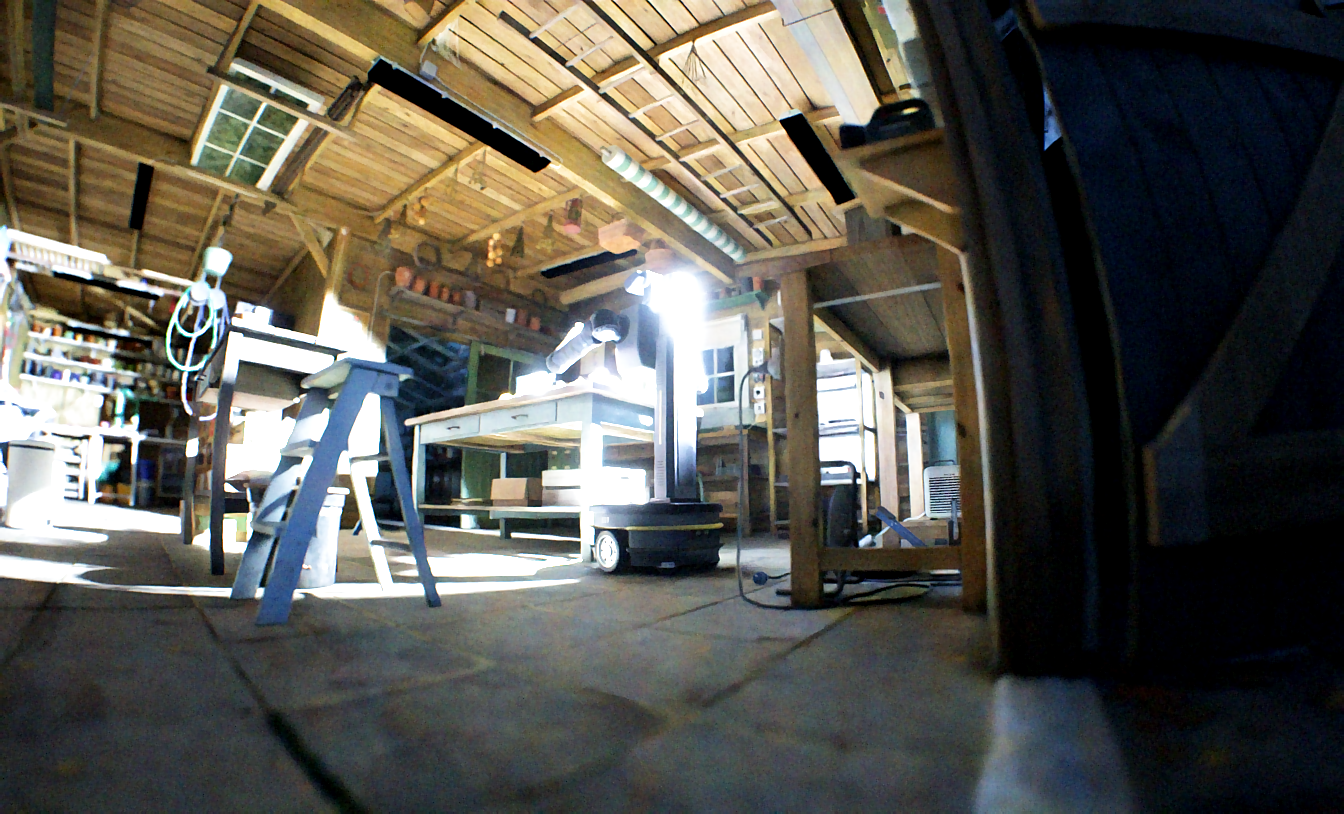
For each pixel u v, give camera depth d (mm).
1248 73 528
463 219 4328
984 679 623
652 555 1821
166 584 862
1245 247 518
